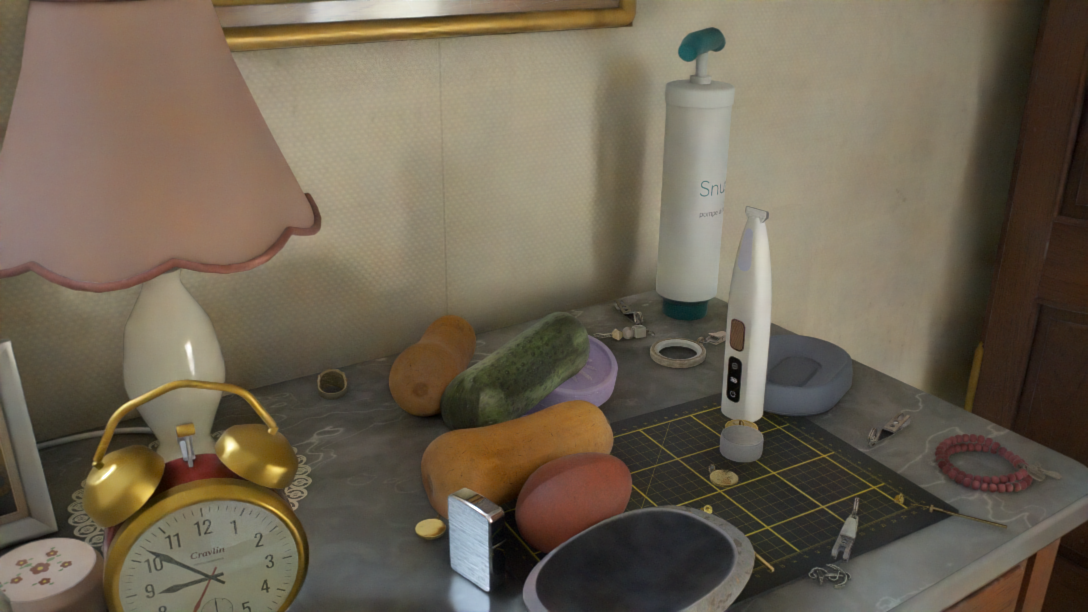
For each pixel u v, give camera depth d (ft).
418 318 2.996
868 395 2.691
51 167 1.672
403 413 2.563
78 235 1.664
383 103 2.698
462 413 2.177
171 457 2.108
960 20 4.041
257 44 2.359
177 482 1.571
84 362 2.461
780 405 2.544
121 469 1.515
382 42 2.637
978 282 4.802
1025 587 2.334
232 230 1.765
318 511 2.134
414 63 2.711
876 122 3.941
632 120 3.218
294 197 1.941
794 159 3.732
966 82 4.205
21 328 2.347
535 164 3.056
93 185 1.665
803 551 2.003
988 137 4.440
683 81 2.984
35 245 1.674
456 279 3.029
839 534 2.037
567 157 3.117
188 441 1.595
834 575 1.925
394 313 2.941
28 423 1.974
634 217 3.363
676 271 3.101
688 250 3.062
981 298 4.869
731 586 1.728
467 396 2.173
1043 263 4.160
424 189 2.861
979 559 1.999
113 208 1.669
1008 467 2.337
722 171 2.999
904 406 2.631
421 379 2.451
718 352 2.949
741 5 3.324
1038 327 4.266
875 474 2.286
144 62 1.684
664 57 3.208
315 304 2.782
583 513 1.889
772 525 2.089
